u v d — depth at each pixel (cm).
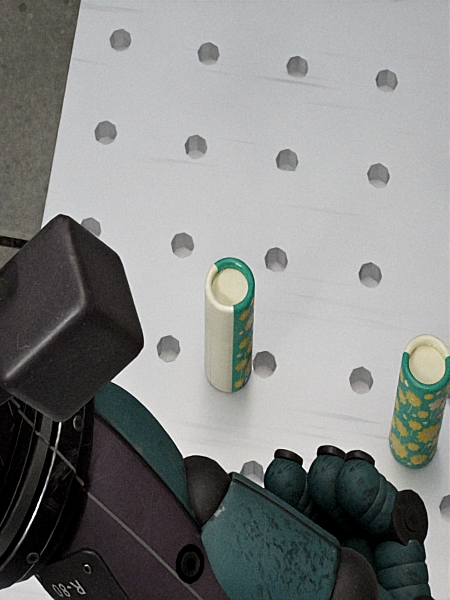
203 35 98.8
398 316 91.6
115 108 96.8
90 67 97.9
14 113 192.7
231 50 98.4
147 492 45.9
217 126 96.3
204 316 91.5
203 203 94.3
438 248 93.3
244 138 96.0
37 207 187.8
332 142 96.0
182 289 92.2
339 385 89.9
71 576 47.0
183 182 94.8
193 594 46.4
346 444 88.6
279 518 47.2
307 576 47.0
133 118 96.5
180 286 92.2
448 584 85.6
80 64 98.0
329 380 90.0
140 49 98.4
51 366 35.6
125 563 46.1
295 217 94.0
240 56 98.2
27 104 193.1
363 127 96.4
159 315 91.5
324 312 91.7
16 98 193.5
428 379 83.1
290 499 53.5
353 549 53.2
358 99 97.1
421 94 97.3
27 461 44.2
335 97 97.2
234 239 93.4
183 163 95.3
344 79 97.7
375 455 88.3
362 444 88.6
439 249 93.2
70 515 45.2
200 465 47.4
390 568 51.5
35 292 35.7
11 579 45.6
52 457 44.4
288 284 92.3
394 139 96.1
